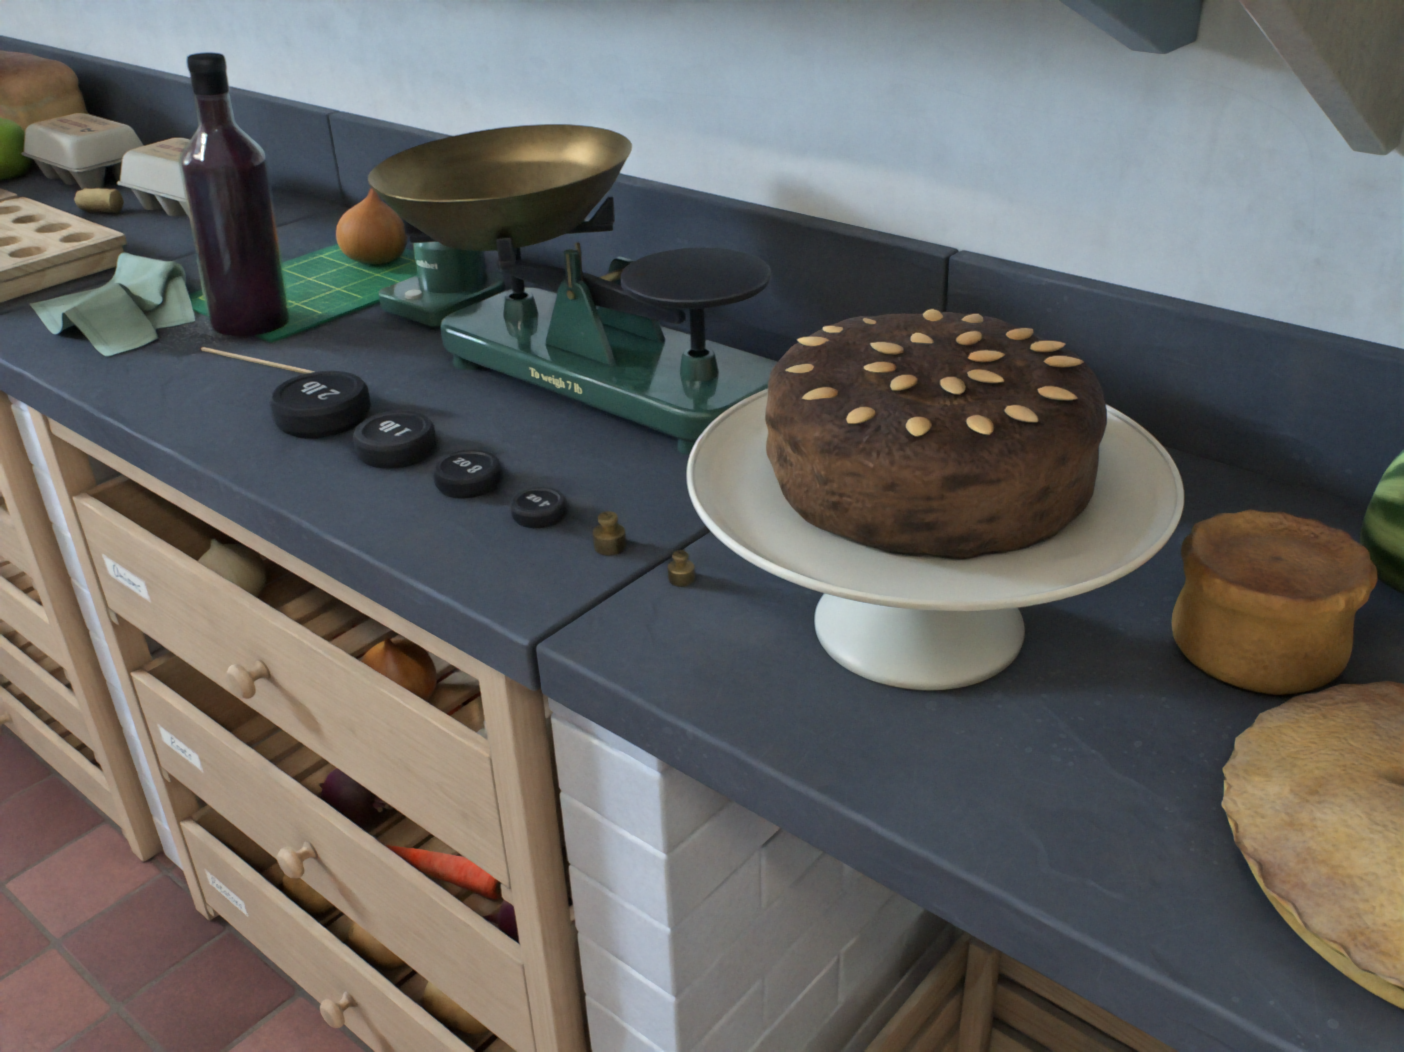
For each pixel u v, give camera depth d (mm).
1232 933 598
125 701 1586
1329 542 761
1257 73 867
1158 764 696
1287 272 909
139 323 1246
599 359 1066
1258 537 771
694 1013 1019
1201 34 880
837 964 1213
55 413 1179
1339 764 633
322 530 934
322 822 1255
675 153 1236
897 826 663
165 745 1479
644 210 1259
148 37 1774
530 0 1276
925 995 1273
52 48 1942
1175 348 961
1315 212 880
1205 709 733
